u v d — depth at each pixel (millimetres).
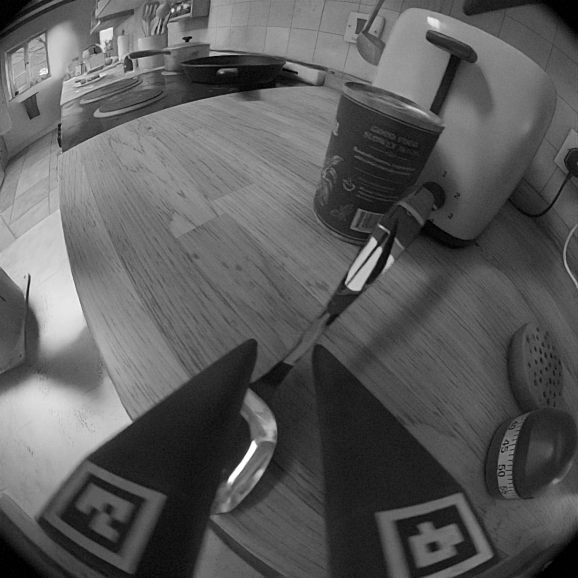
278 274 158
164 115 293
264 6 407
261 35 495
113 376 108
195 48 478
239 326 136
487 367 139
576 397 123
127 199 181
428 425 115
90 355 184
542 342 137
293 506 87
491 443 102
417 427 114
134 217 170
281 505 87
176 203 183
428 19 88
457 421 117
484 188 142
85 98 407
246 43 547
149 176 201
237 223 178
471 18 160
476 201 153
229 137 256
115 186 190
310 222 189
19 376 146
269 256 165
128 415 165
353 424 55
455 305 165
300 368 128
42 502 80
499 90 87
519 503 73
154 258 152
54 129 2346
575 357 153
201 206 184
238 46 574
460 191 156
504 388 130
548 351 132
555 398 107
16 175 1614
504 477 74
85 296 129
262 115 308
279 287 153
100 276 139
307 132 288
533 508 65
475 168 137
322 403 72
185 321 133
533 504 67
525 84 69
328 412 65
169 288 142
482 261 202
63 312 199
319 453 104
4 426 106
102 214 169
